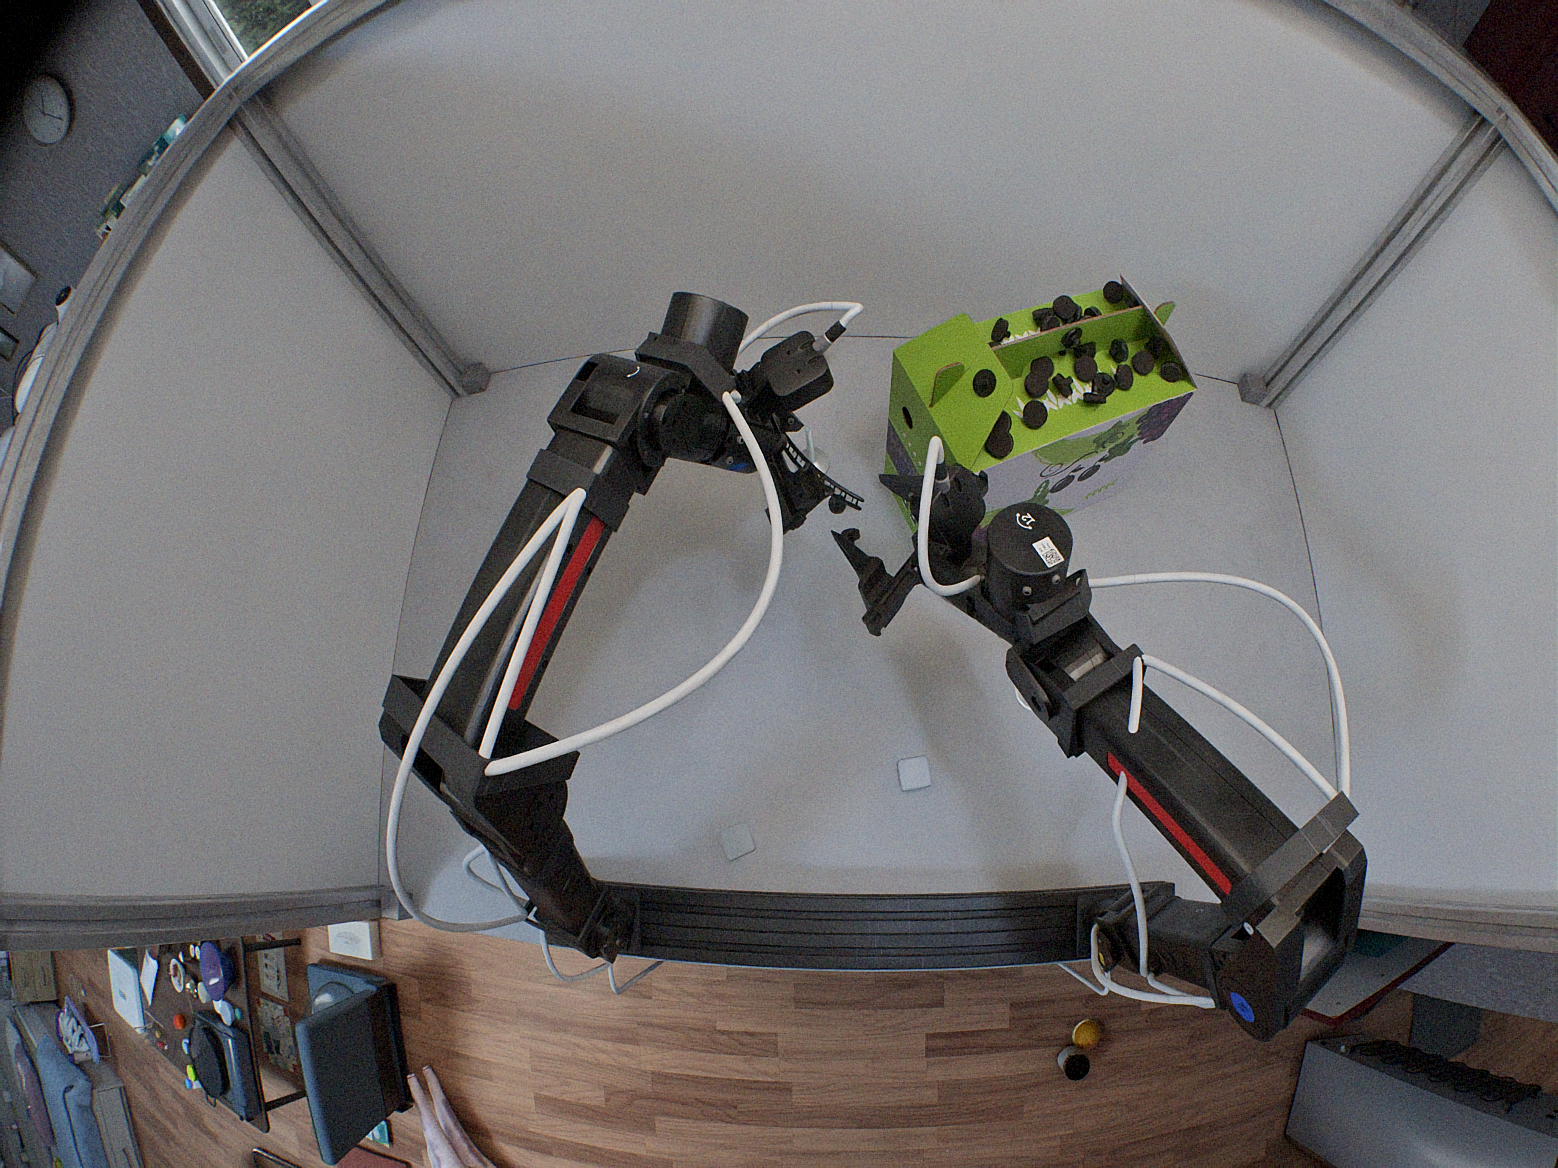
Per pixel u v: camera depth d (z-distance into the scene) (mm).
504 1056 1429
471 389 825
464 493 803
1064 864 721
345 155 370
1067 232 632
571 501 295
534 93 401
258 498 453
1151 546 800
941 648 768
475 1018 1446
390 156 404
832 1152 1413
